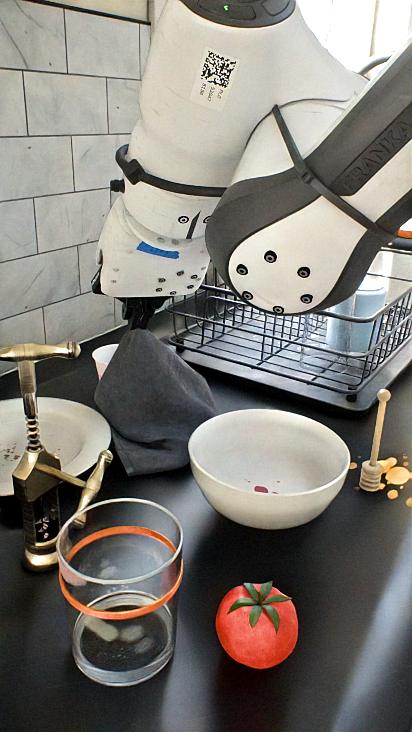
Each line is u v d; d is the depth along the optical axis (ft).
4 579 1.556
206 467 1.913
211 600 1.512
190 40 1.106
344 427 2.361
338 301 1.181
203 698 1.260
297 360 2.752
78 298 3.011
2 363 2.701
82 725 1.198
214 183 1.395
